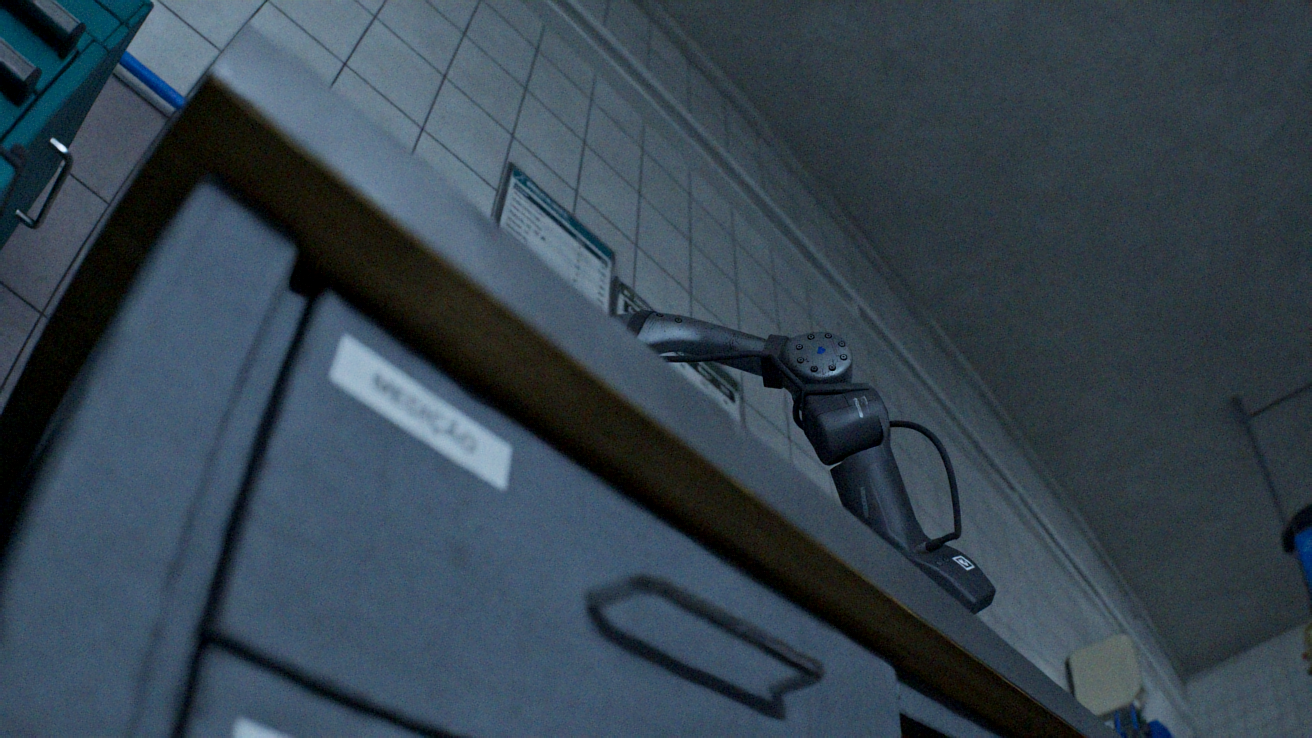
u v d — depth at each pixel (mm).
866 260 3631
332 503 296
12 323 794
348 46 1511
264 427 297
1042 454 4778
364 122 330
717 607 391
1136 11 2771
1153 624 6663
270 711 238
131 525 221
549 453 405
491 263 360
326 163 305
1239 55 2836
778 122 3258
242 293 292
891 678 584
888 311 3560
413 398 350
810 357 902
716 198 2595
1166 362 4190
